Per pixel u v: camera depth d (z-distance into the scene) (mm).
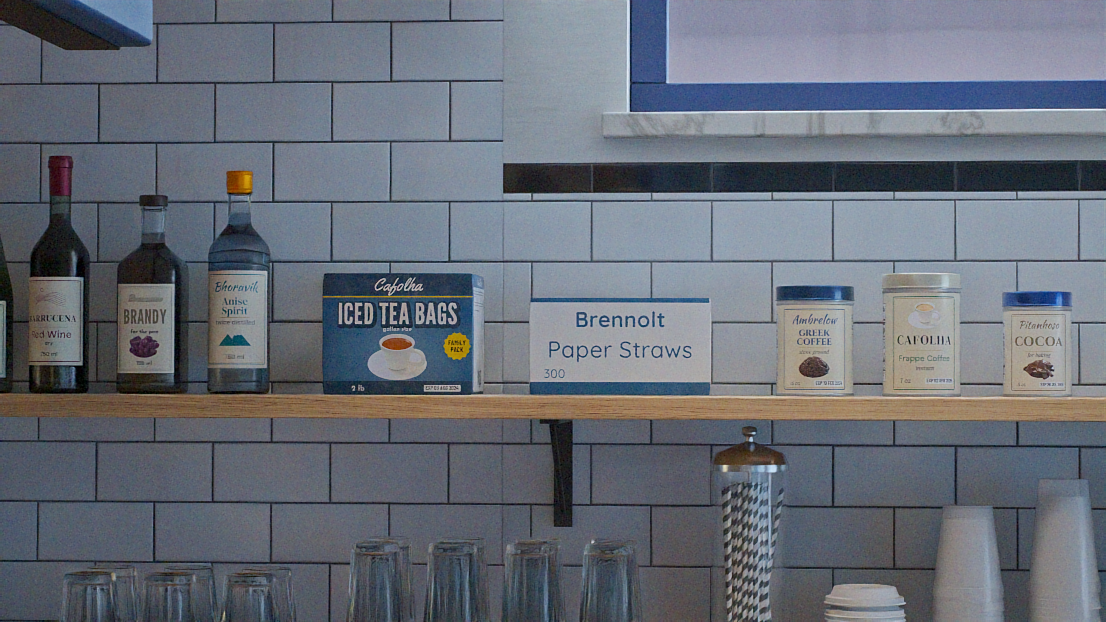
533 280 3249
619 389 3067
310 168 3278
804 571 3209
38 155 3310
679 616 3221
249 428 3276
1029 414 2945
